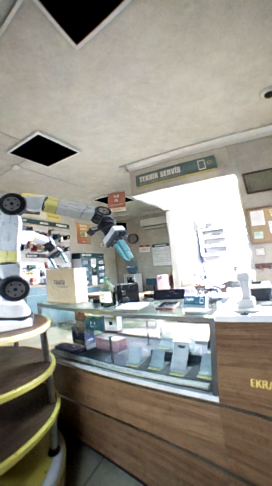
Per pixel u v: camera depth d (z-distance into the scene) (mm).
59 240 4514
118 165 2982
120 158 2778
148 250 5593
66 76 1372
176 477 681
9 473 712
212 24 1086
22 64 1248
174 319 773
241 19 1072
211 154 2451
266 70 1382
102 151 2562
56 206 848
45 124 1917
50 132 2061
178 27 1091
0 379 687
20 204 789
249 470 576
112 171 3169
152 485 723
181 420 697
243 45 1204
